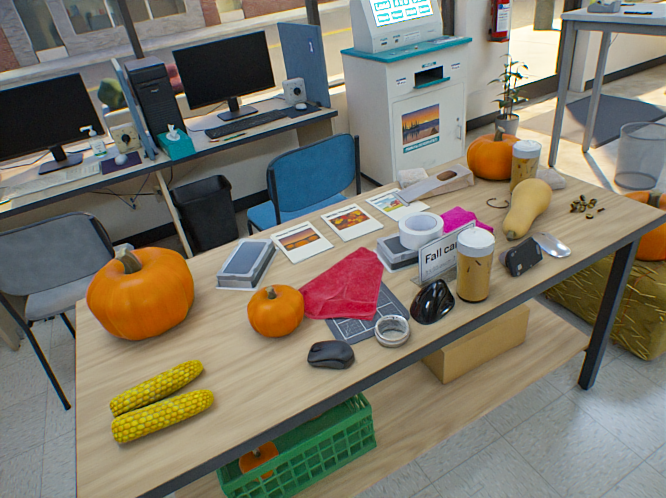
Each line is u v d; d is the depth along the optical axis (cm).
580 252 104.7
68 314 238.2
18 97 202.6
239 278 110.0
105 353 98.2
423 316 91.7
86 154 234.3
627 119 354.4
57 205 254.8
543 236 109.2
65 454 163.7
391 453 124.7
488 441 145.9
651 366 160.4
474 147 139.2
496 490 132.3
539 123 372.0
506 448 142.9
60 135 217.5
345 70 290.6
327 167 182.0
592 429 143.8
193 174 285.0
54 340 221.2
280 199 177.9
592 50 409.5
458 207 124.5
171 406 78.2
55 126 214.7
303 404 79.6
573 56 420.1
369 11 254.2
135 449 76.3
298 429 134.8
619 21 224.9
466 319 91.7
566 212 119.9
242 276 115.5
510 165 134.2
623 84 431.5
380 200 139.5
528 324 158.1
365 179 328.1
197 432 77.7
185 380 85.4
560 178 130.7
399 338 86.6
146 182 273.2
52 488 152.5
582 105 394.7
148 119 215.1
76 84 210.2
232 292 110.7
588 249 105.2
